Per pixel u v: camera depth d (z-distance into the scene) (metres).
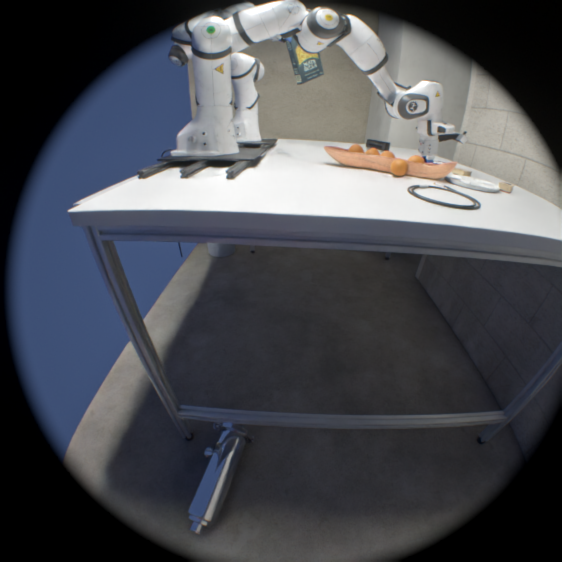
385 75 0.806
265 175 0.636
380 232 0.412
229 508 0.754
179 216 0.405
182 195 0.466
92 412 0.978
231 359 1.275
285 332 1.448
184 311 1.559
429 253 0.442
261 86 2.194
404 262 2.215
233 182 0.561
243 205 0.423
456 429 0.997
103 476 0.775
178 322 1.476
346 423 0.807
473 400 1.111
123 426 0.949
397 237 0.427
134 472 0.811
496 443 0.931
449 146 1.861
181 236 0.437
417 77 1.591
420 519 0.725
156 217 0.406
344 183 0.598
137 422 0.970
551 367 0.649
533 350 0.920
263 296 1.721
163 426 0.969
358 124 2.386
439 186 0.657
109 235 0.436
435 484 0.821
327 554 0.650
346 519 0.740
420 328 1.520
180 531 0.675
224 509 0.750
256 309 1.605
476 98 1.211
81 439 0.872
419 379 1.214
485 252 0.440
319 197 0.483
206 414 0.810
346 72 2.120
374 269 2.088
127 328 0.575
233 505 0.763
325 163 0.848
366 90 2.205
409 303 1.724
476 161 1.284
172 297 1.669
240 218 0.405
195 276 1.890
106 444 0.877
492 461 0.869
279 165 0.773
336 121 2.374
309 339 1.411
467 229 0.403
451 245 0.432
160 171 0.654
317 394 1.134
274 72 2.126
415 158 0.726
